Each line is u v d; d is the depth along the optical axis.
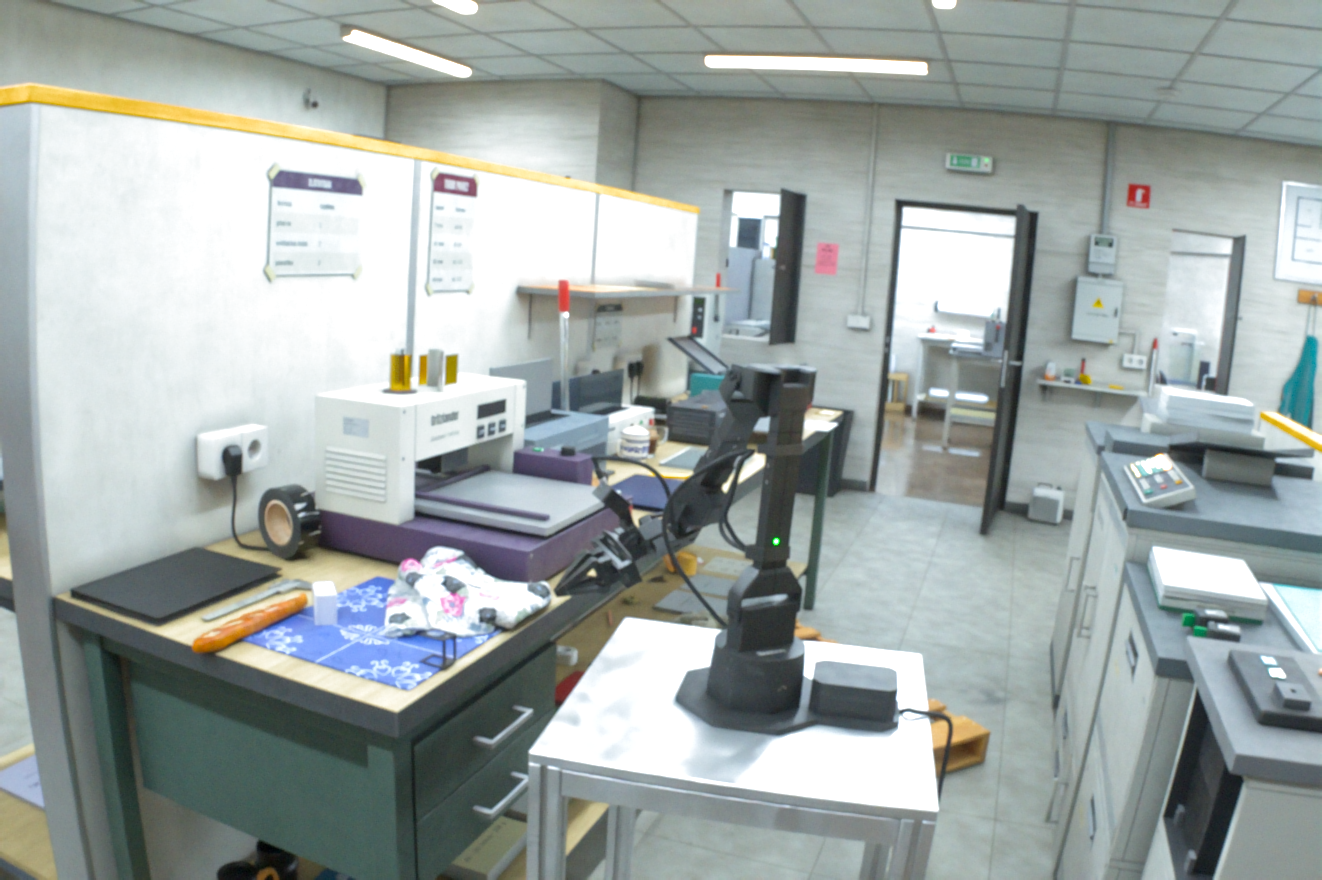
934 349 10.716
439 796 1.405
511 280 2.812
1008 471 6.512
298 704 1.283
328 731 1.377
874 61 4.886
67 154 1.373
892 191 6.344
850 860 2.412
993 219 10.206
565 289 2.690
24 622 1.476
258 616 1.413
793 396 1.216
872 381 6.597
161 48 4.805
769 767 1.128
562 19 4.602
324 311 2.054
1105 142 5.808
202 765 1.498
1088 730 2.160
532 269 2.922
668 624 1.571
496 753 1.569
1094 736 2.106
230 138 1.707
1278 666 1.279
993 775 2.879
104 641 1.478
